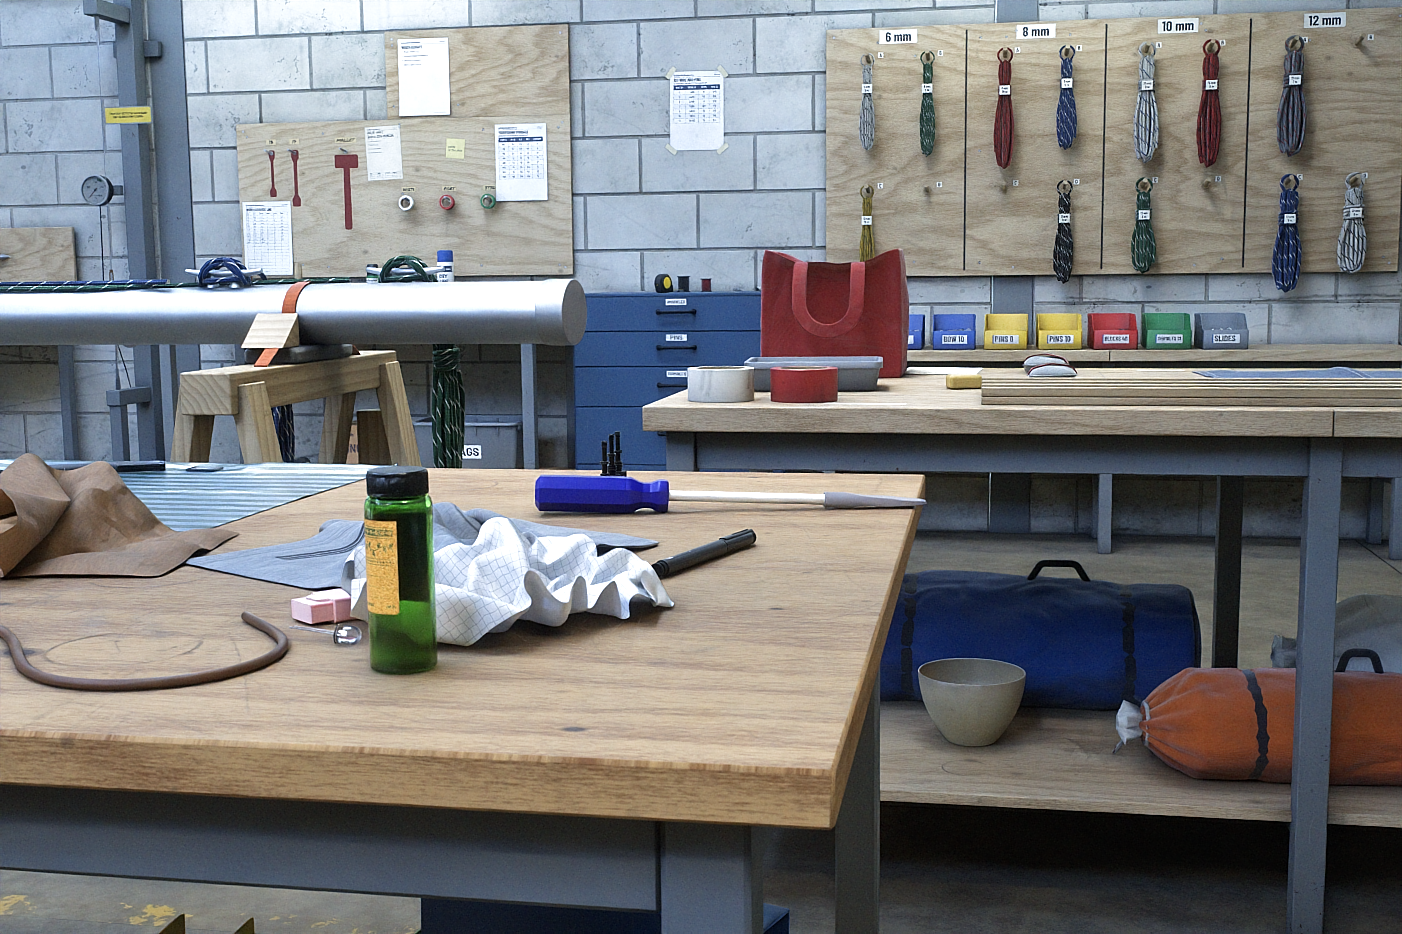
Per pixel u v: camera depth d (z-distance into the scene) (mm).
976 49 5622
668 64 5857
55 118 6346
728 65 5816
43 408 6523
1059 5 5574
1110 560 5264
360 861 692
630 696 709
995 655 2743
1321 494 2157
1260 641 4097
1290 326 5565
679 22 5830
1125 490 5744
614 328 5514
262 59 6150
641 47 5868
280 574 990
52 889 2513
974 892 2461
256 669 766
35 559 1053
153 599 936
